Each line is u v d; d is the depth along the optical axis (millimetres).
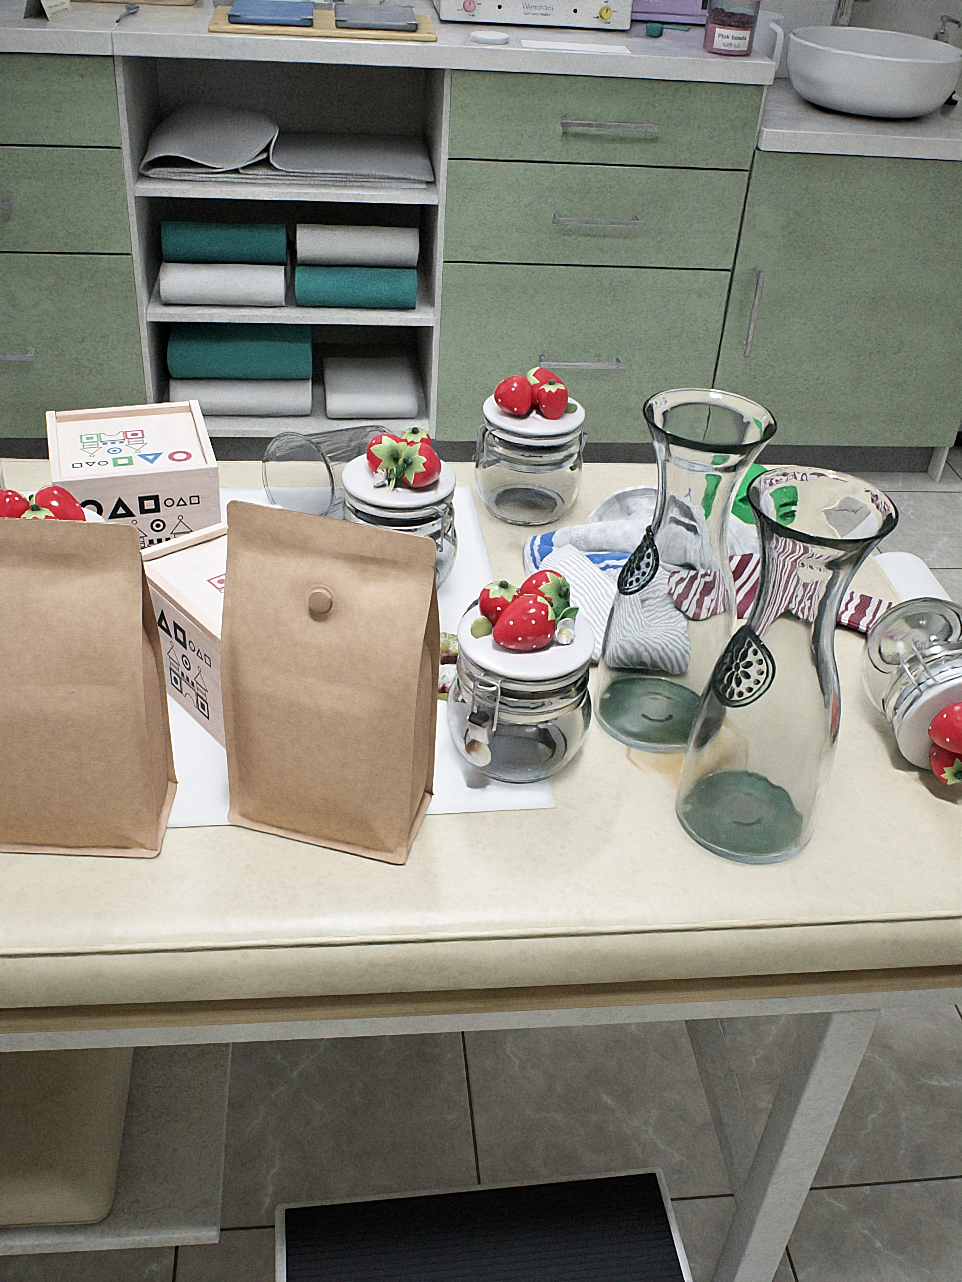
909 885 865
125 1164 1120
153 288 2583
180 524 1098
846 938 849
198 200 2811
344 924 808
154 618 793
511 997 855
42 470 1270
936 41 2584
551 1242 1138
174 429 1148
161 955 790
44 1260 1288
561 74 2268
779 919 840
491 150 2331
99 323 2444
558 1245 1136
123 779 800
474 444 2766
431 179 2435
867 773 961
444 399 2621
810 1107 1002
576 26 2417
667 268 2510
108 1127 1098
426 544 739
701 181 2407
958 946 866
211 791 894
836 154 2405
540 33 2369
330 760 808
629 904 835
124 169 2291
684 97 2311
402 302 2542
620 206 2420
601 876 853
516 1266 1117
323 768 812
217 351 2577
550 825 891
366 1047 1533
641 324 2569
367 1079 1496
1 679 758
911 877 872
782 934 842
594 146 2347
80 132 2232
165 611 926
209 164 2370
